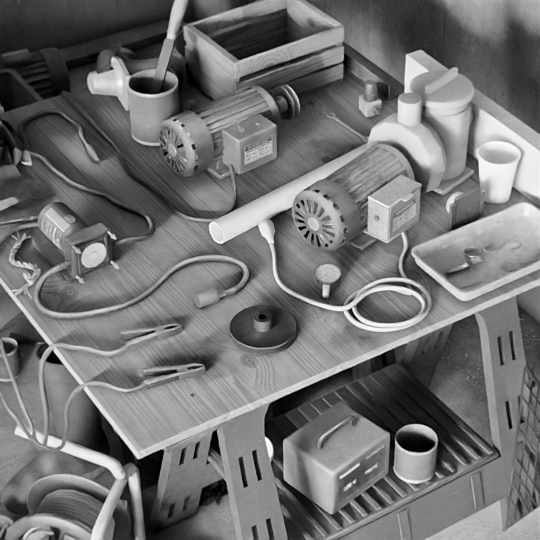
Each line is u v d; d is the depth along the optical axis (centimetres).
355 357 272.0
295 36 357.7
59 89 482.9
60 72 481.6
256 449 294.5
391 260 295.0
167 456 320.1
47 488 324.9
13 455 364.8
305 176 310.9
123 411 261.4
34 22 508.7
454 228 300.8
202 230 304.1
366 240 298.8
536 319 402.5
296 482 317.9
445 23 395.5
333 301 285.0
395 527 319.1
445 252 296.2
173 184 317.5
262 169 321.5
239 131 311.8
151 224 303.4
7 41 507.3
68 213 294.5
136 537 335.3
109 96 346.8
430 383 383.2
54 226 293.1
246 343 273.0
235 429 290.6
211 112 314.0
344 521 313.6
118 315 282.7
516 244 297.9
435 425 336.4
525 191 311.4
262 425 293.7
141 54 522.1
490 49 380.9
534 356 391.0
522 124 310.5
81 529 310.7
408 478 321.2
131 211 308.7
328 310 282.9
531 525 264.0
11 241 302.1
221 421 260.9
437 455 328.2
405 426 322.8
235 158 312.3
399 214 292.2
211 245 299.9
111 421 260.5
